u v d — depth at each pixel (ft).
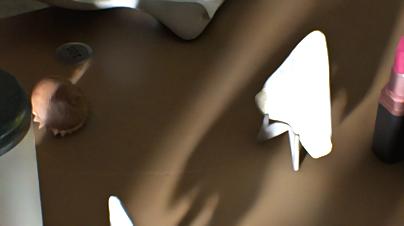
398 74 1.609
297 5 2.128
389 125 1.657
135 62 1.934
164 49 1.974
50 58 1.937
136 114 1.797
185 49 1.976
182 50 1.973
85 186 1.633
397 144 1.677
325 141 1.640
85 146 1.718
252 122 1.787
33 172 1.293
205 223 1.570
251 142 1.740
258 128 1.773
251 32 2.035
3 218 1.262
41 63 1.922
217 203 1.608
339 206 1.611
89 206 1.594
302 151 1.724
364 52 1.986
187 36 1.982
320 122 1.640
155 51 1.967
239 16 2.085
